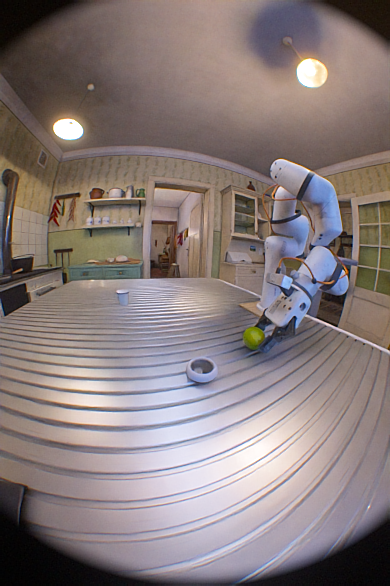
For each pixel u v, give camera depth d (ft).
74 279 4.260
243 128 3.870
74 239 5.344
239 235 6.951
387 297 2.574
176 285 3.363
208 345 1.175
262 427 0.424
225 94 2.228
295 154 4.659
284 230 1.537
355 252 4.197
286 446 0.307
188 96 2.394
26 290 2.105
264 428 0.416
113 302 1.988
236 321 1.664
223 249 7.568
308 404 0.482
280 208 1.426
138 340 1.180
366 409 0.261
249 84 1.654
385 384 0.329
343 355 0.784
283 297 1.092
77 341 0.942
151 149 5.500
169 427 0.445
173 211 17.166
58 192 4.408
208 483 0.189
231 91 2.064
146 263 6.754
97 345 0.970
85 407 0.432
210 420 0.497
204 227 7.811
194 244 9.460
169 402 0.598
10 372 0.328
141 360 0.913
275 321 1.001
